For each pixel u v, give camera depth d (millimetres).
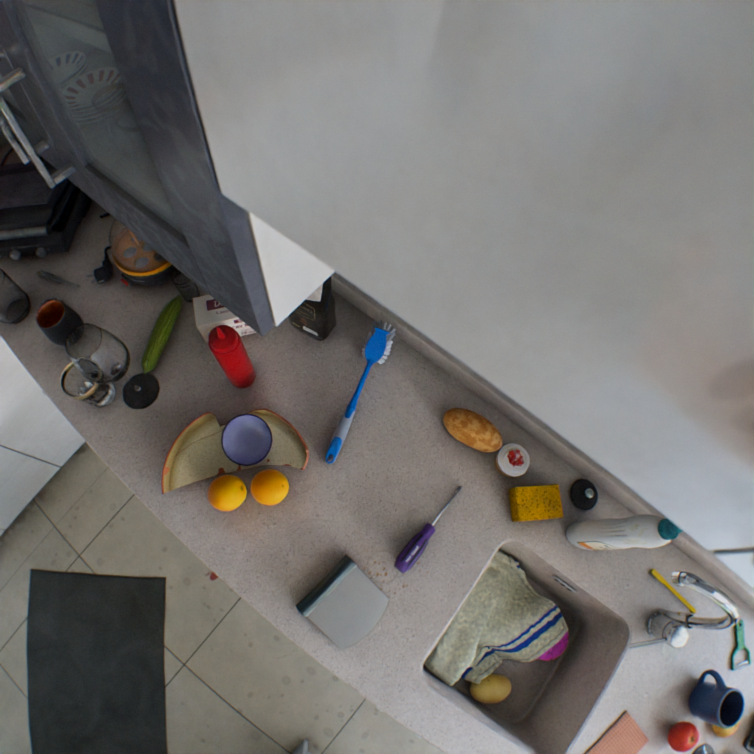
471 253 149
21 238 830
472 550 738
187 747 1197
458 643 757
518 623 788
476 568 726
